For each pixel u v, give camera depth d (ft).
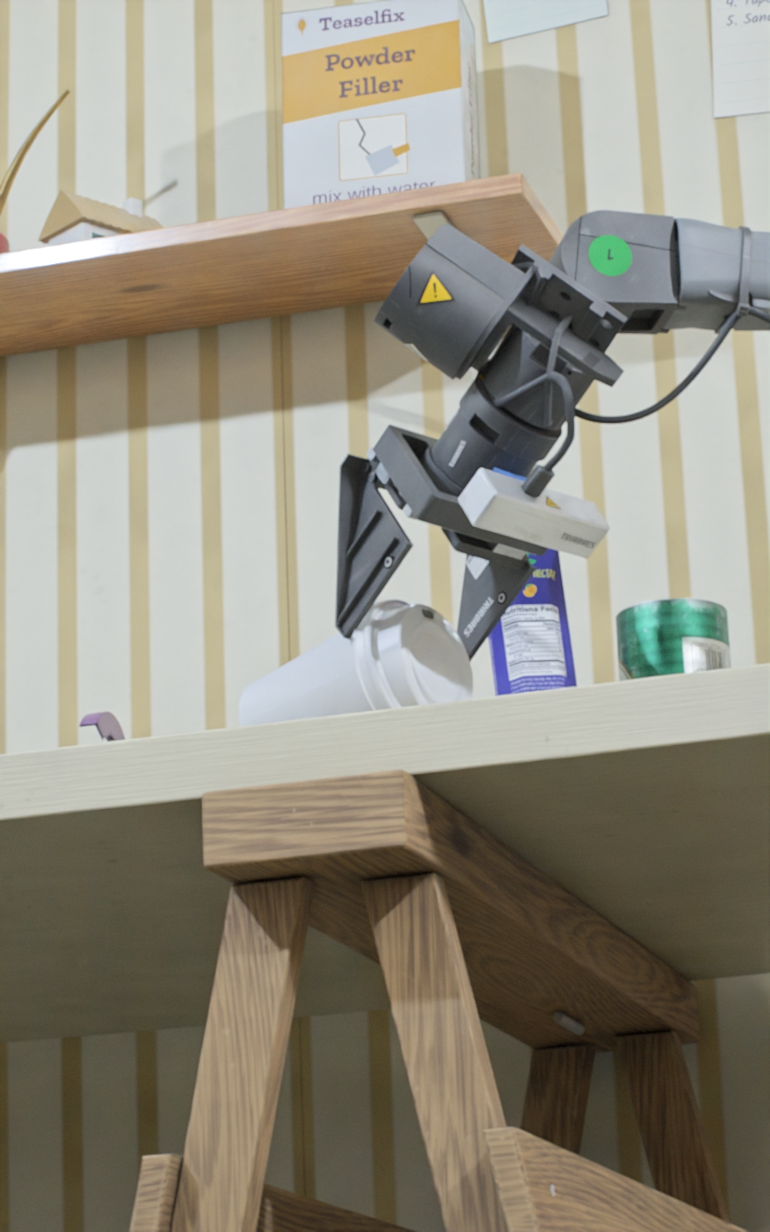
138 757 6.087
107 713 6.604
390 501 8.697
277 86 9.167
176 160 9.198
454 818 6.128
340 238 8.419
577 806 6.190
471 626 6.437
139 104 9.289
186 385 8.982
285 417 8.862
